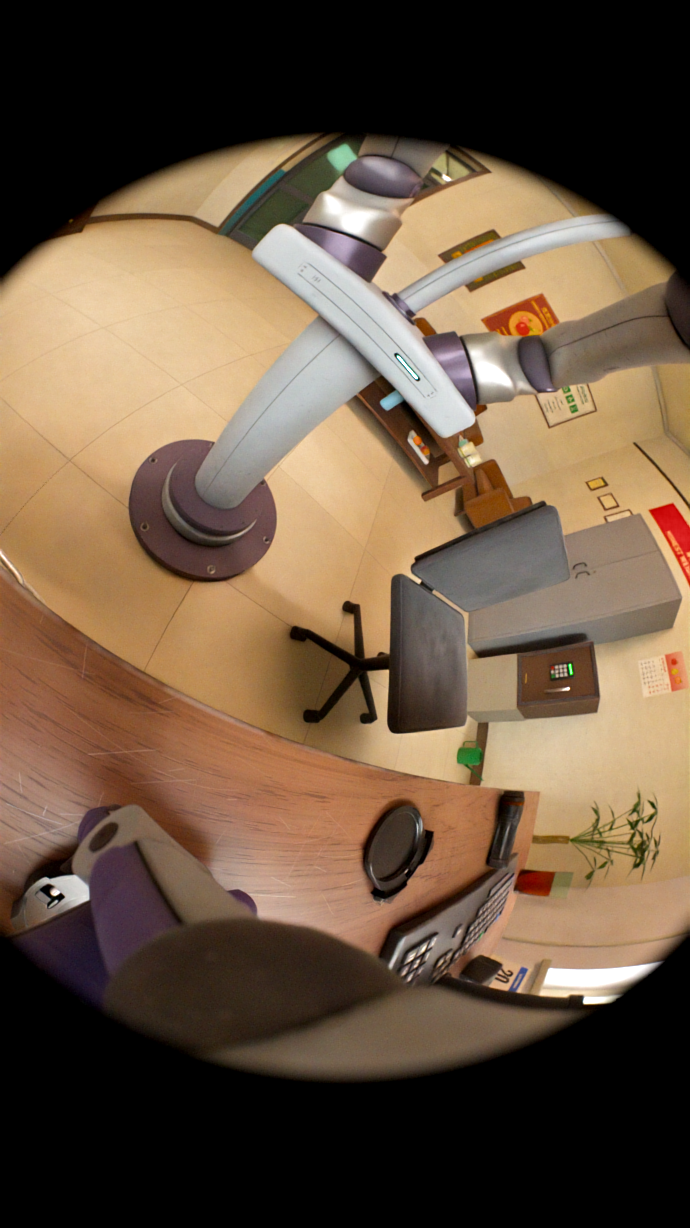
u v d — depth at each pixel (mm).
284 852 91
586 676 1367
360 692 1202
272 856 87
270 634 952
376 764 1177
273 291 1437
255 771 95
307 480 1240
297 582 1083
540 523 533
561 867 956
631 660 1385
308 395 418
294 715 947
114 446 625
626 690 1323
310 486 1246
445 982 108
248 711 830
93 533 576
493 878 226
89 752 56
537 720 1764
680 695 943
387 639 1416
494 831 267
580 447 2439
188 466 688
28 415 368
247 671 861
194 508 689
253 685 865
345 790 123
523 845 410
